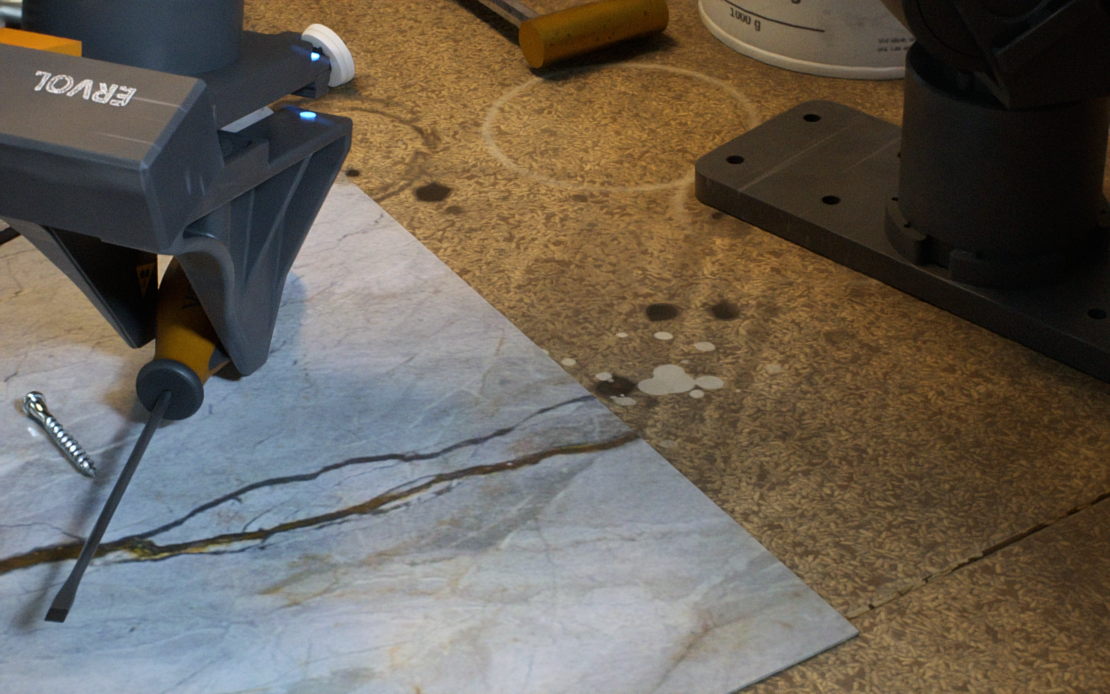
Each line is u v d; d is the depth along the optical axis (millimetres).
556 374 622
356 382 623
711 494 575
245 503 576
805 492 574
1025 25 578
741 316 647
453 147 744
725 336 639
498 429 601
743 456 588
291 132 574
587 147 741
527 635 527
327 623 534
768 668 514
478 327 645
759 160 706
